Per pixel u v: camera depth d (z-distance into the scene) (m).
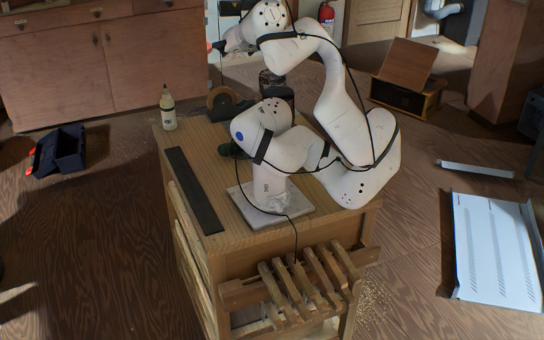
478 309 2.007
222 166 1.524
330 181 1.109
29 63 2.891
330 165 1.118
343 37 4.457
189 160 1.552
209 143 1.637
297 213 1.316
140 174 2.836
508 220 2.470
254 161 1.139
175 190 1.783
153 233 2.414
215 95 1.711
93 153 3.021
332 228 1.406
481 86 3.232
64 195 2.665
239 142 1.155
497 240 2.346
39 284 2.118
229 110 1.757
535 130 3.208
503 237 2.363
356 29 4.488
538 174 2.834
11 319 1.948
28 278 2.145
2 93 2.919
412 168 2.888
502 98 3.079
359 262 1.428
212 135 1.680
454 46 4.615
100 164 2.922
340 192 1.073
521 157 2.989
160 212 2.550
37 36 2.823
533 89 3.072
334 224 1.399
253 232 1.272
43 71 2.956
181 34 3.202
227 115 1.766
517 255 2.255
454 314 1.990
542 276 2.137
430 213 2.542
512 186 2.735
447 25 4.751
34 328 1.916
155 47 3.179
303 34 0.930
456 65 4.218
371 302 2.053
